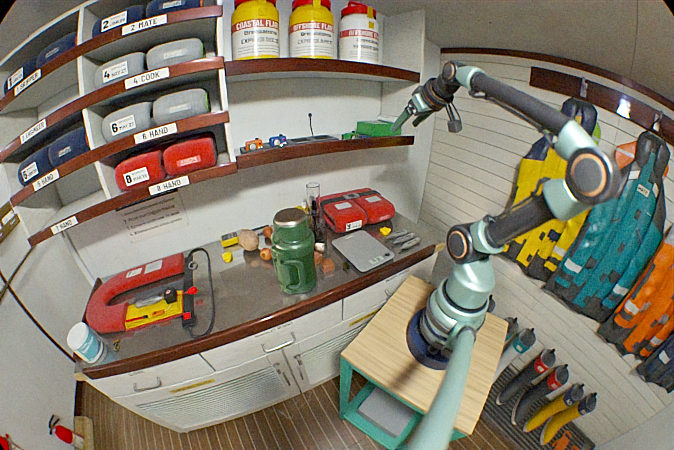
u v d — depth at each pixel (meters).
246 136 0.804
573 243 0.649
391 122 0.884
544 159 0.675
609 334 0.472
